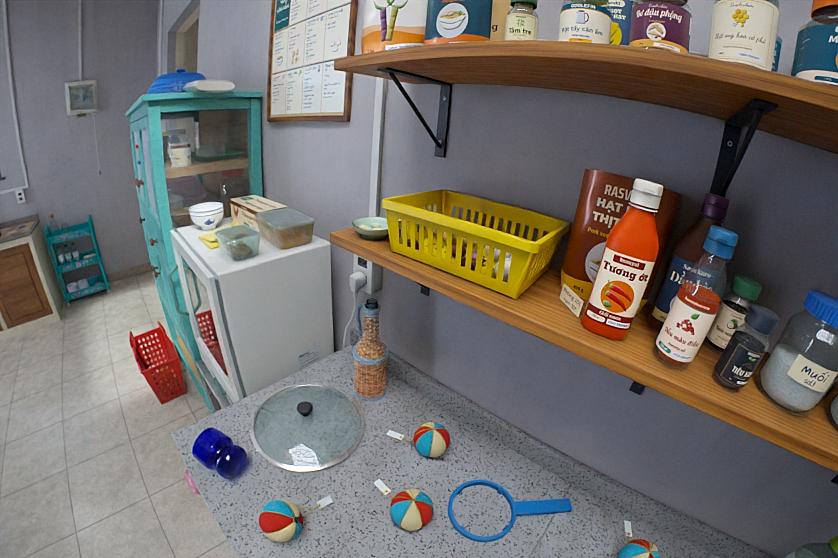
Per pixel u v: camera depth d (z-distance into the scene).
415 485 0.621
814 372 0.195
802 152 0.248
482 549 0.491
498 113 0.546
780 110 0.184
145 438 1.348
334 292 1.064
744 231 0.333
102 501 0.967
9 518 0.705
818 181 0.242
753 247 0.327
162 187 0.911
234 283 0.730
